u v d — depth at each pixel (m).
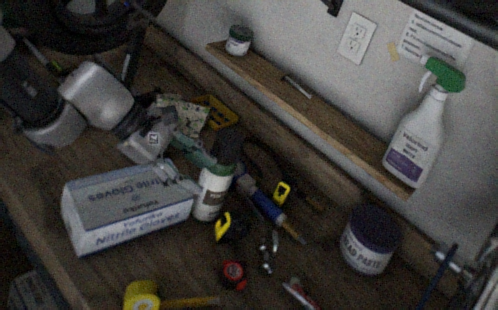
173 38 1.459
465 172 0.956
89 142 1.033
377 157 0.973
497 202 0.923
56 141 0.681
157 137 0.779
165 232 0.883
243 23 1.295
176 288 0.788
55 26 1.050
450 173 0.975
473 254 0.957
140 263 0.808
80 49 1.128
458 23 0.477
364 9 1.070
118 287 0.756
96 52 1.174
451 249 0.664
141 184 0.888
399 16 1.020
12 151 0.938
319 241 0.993
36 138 0.664
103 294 0.738
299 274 0.898
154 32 1.492
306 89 1.147
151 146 0.766
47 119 0.654
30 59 1.240
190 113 1.228
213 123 1.223
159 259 0.827
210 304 0.775
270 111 1.257
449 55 0.959
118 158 1.018
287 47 1.209
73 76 0.731
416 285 0.971
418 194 1.020
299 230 1.003
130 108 0.764
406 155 0.912
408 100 1.020
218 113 1.289
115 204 0.826
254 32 1.273
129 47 1.079
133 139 0.750
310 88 1.174
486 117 0.925
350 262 0.954
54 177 0.914
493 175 0.924
